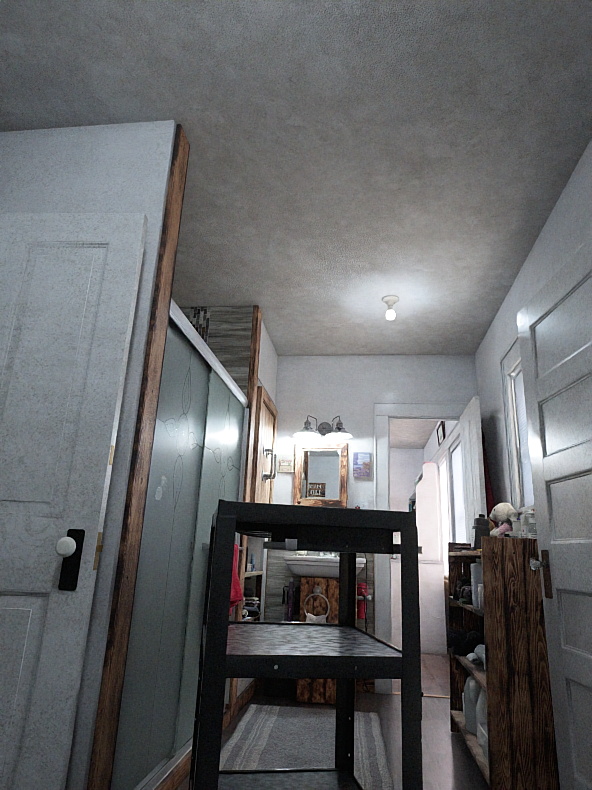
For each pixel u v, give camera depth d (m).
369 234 2.797
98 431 1.576
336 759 1.874
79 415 1.597
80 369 1.651
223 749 2.489
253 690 3.515
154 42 1.784
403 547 1.460
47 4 1.673
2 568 1.472
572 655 1.828
